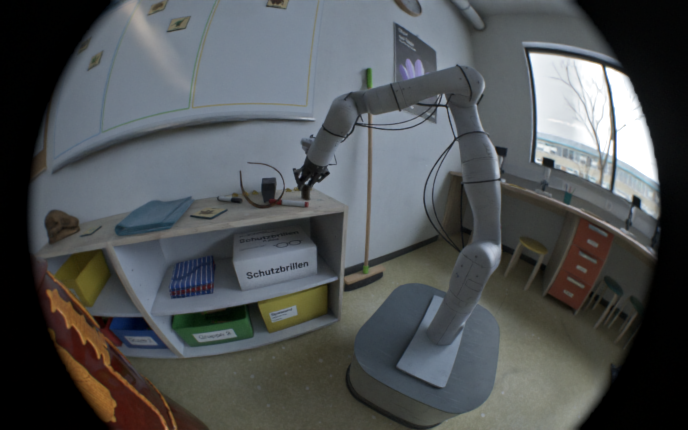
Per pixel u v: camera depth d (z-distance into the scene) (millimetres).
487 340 373
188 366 394
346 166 919
